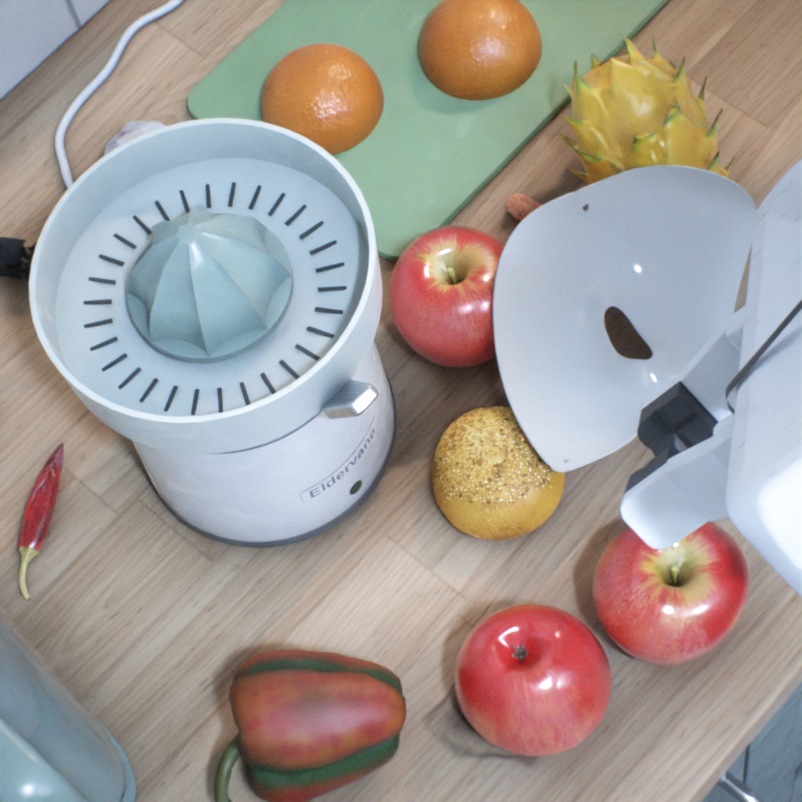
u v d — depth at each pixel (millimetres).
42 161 1223
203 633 1064
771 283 528
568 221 1070
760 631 1024
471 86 1183
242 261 934
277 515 1040
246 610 1067
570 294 1083
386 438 1072
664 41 1203
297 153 983
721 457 489
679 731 1006
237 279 930
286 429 938
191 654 1060
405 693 1034
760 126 1166
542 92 1188
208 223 927
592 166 1100
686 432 551
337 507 1059
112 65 1245
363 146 1187
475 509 1048
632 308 1090
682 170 1069
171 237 923
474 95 1188
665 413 550
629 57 1092
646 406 559
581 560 1055
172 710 1046
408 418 1108
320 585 1068
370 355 1021
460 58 1176
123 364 963
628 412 1063
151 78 1242
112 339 969
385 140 1187
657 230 1090
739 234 1087
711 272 1093
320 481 1027
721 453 489
